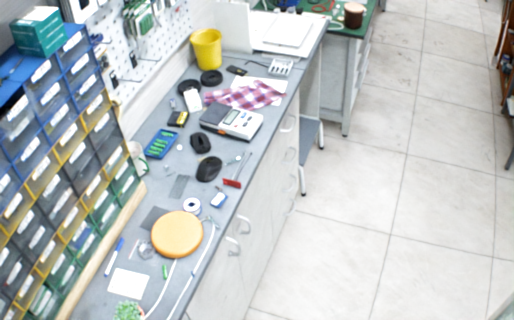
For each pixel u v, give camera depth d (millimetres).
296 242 2162
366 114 2795
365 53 2499
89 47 936
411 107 2824
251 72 1743
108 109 1068
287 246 2149
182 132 1519
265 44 1824
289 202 2147
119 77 1330
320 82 2473
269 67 1760
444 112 2777
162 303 1073
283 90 1650
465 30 3541
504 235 2071
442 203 2263
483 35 3489
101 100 1033
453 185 2343
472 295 1856
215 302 1373
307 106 2439
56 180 930
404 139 2620
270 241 1942
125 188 1229
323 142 2638
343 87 2438
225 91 1664
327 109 2846
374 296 1922
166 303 1073
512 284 1855
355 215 2254
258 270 1851
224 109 1521
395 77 3060
